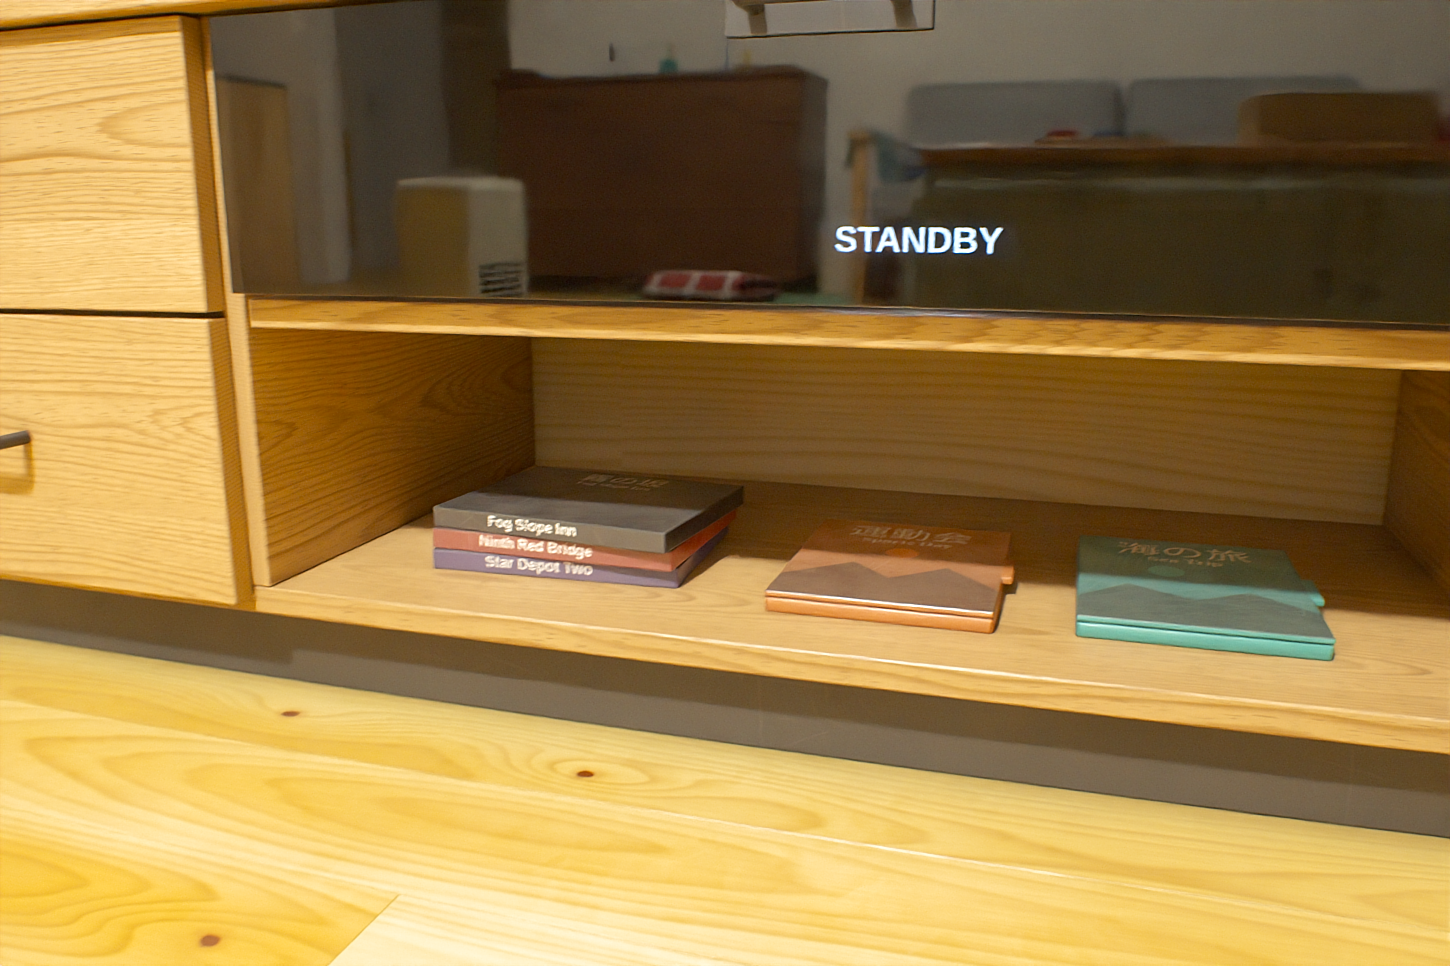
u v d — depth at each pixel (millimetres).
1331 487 876
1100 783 621
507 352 1011
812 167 942
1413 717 537
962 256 579
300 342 739
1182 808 607
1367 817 582
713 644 639
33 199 692
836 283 600
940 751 645
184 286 671
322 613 717
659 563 714
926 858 563
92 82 660
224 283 685
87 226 684
